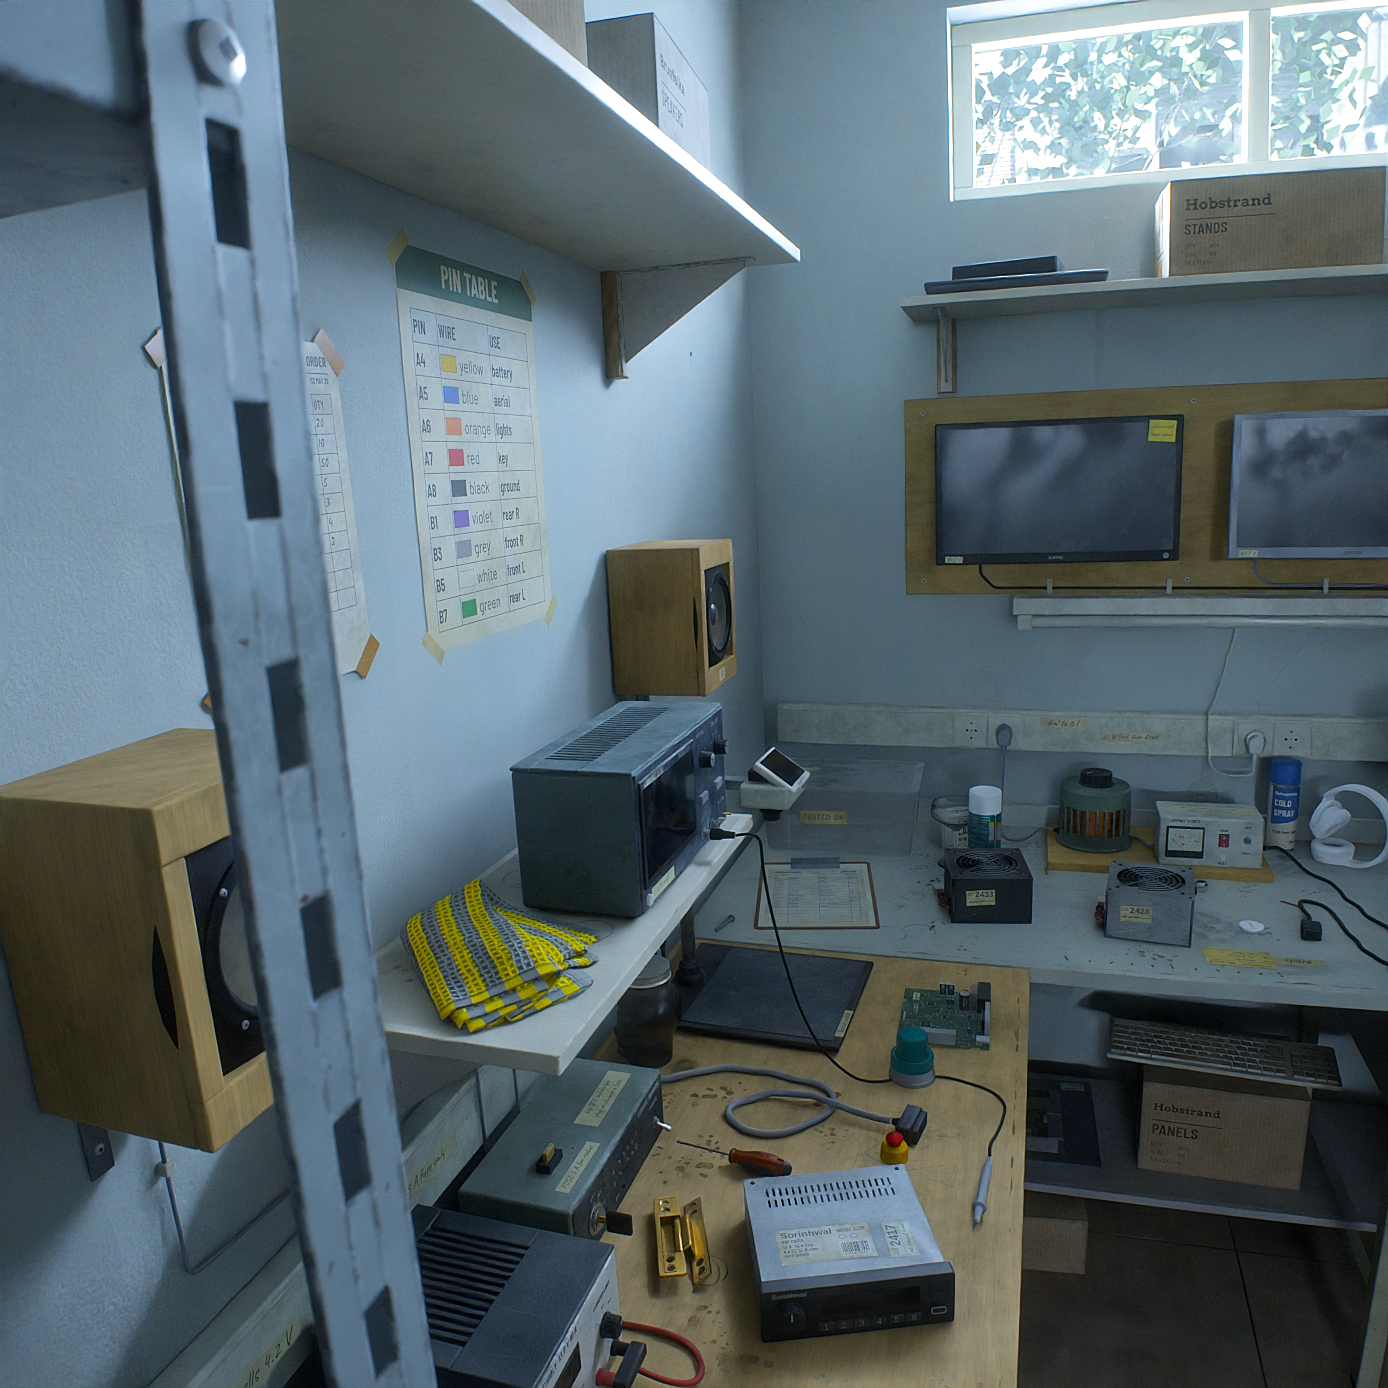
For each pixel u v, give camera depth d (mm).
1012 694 2287
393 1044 863
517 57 709
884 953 1739
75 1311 676
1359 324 1934
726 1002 1570
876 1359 931
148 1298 738
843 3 2088
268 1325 817
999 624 2264
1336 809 2000
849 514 2312
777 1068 1417
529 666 1318
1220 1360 1770
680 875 1175
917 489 2238
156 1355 744
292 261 201
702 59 1932
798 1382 910
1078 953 1700
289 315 201
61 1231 668
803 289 2238
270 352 196
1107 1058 2395
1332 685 2084
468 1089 1125
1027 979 1624
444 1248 938
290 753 225
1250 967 1616
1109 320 2069
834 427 2281
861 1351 941
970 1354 929
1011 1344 937
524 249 1276
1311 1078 1908
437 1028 864
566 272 1393
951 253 2132
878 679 2371
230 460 187
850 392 2255
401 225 1026
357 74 719
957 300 1927
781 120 2175
